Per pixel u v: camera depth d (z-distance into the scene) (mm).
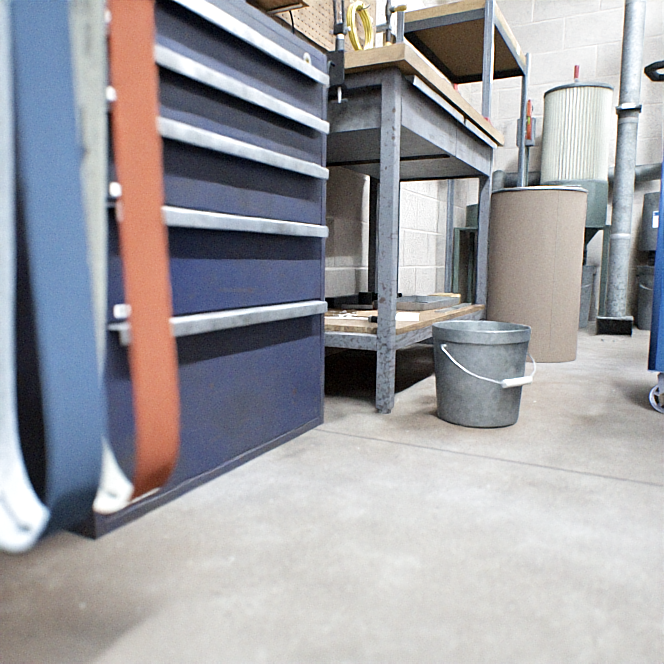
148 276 518
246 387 1119
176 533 842
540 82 3910
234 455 1098
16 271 839
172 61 857
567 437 1321
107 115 792
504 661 579
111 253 812
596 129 3355
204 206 979
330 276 2401
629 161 3054
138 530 850
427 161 2035
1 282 493
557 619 648
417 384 1873
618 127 3077
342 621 641
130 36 496
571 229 2247
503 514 915
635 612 662
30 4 408
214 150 993
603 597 691
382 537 836
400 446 1246
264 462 1140
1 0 465
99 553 783
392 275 1462
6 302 500
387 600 681
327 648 596
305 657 582
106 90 788
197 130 914
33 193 411
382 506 941
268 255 1158
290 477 1063
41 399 842
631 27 2988
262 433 1178
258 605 669
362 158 1987
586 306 3548
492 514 915
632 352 2583
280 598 683
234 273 1064
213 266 1010
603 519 901
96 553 783
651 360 1532
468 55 3091
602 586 714
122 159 491
